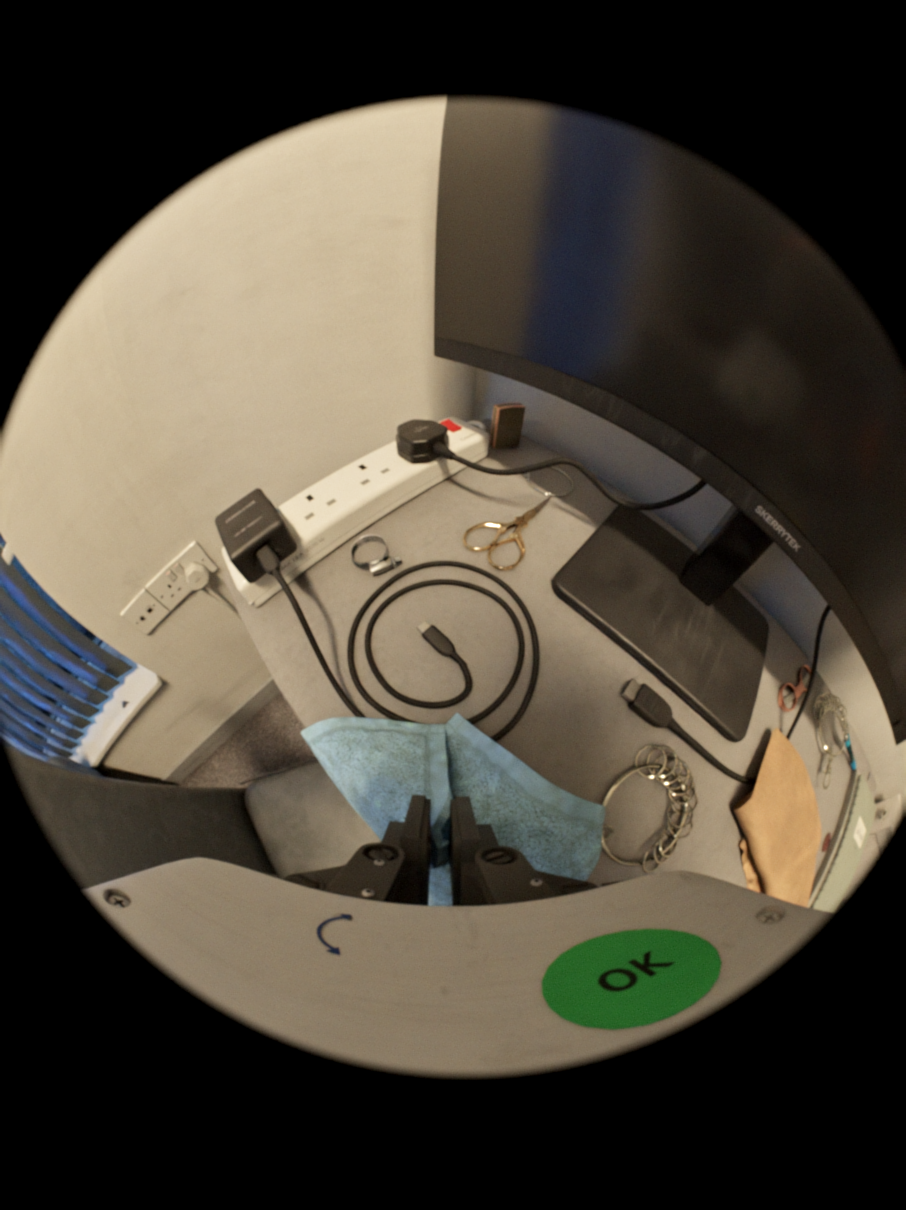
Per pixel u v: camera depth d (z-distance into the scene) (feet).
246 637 2.138
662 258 0.217
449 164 0.181
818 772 0.414
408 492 0.904
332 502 0.775
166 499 1.058
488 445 1.054
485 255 0.407
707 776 0.509
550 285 0.397
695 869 0.367
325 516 0.746
